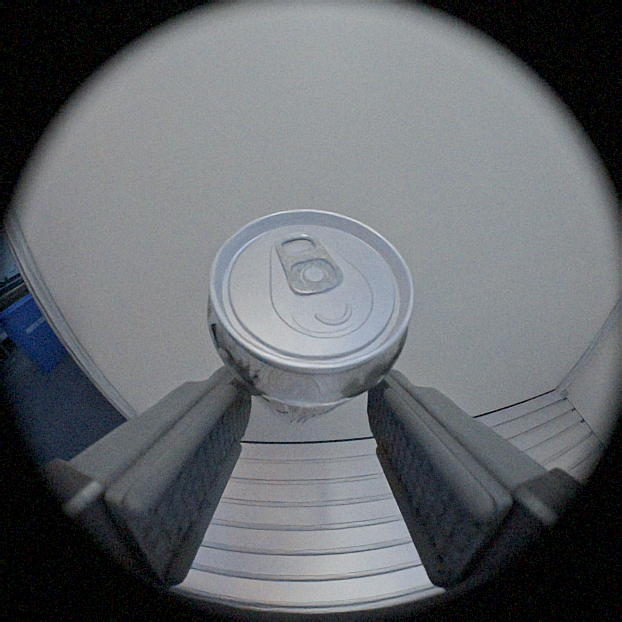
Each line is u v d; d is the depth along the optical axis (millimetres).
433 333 247
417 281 207
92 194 137
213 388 59
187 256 182
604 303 241
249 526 262
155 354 252
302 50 97
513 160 135
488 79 98
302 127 131
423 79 107
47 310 183
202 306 213
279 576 195
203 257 184
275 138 135
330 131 133
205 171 144
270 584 179
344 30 88
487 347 271
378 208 167
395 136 135
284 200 162
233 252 62
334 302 55
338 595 166
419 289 212
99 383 268
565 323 260
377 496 305
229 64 99
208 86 107
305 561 212
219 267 55
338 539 240
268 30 86
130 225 160
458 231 178
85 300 200
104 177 131
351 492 308
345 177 153
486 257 192
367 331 51
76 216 144
